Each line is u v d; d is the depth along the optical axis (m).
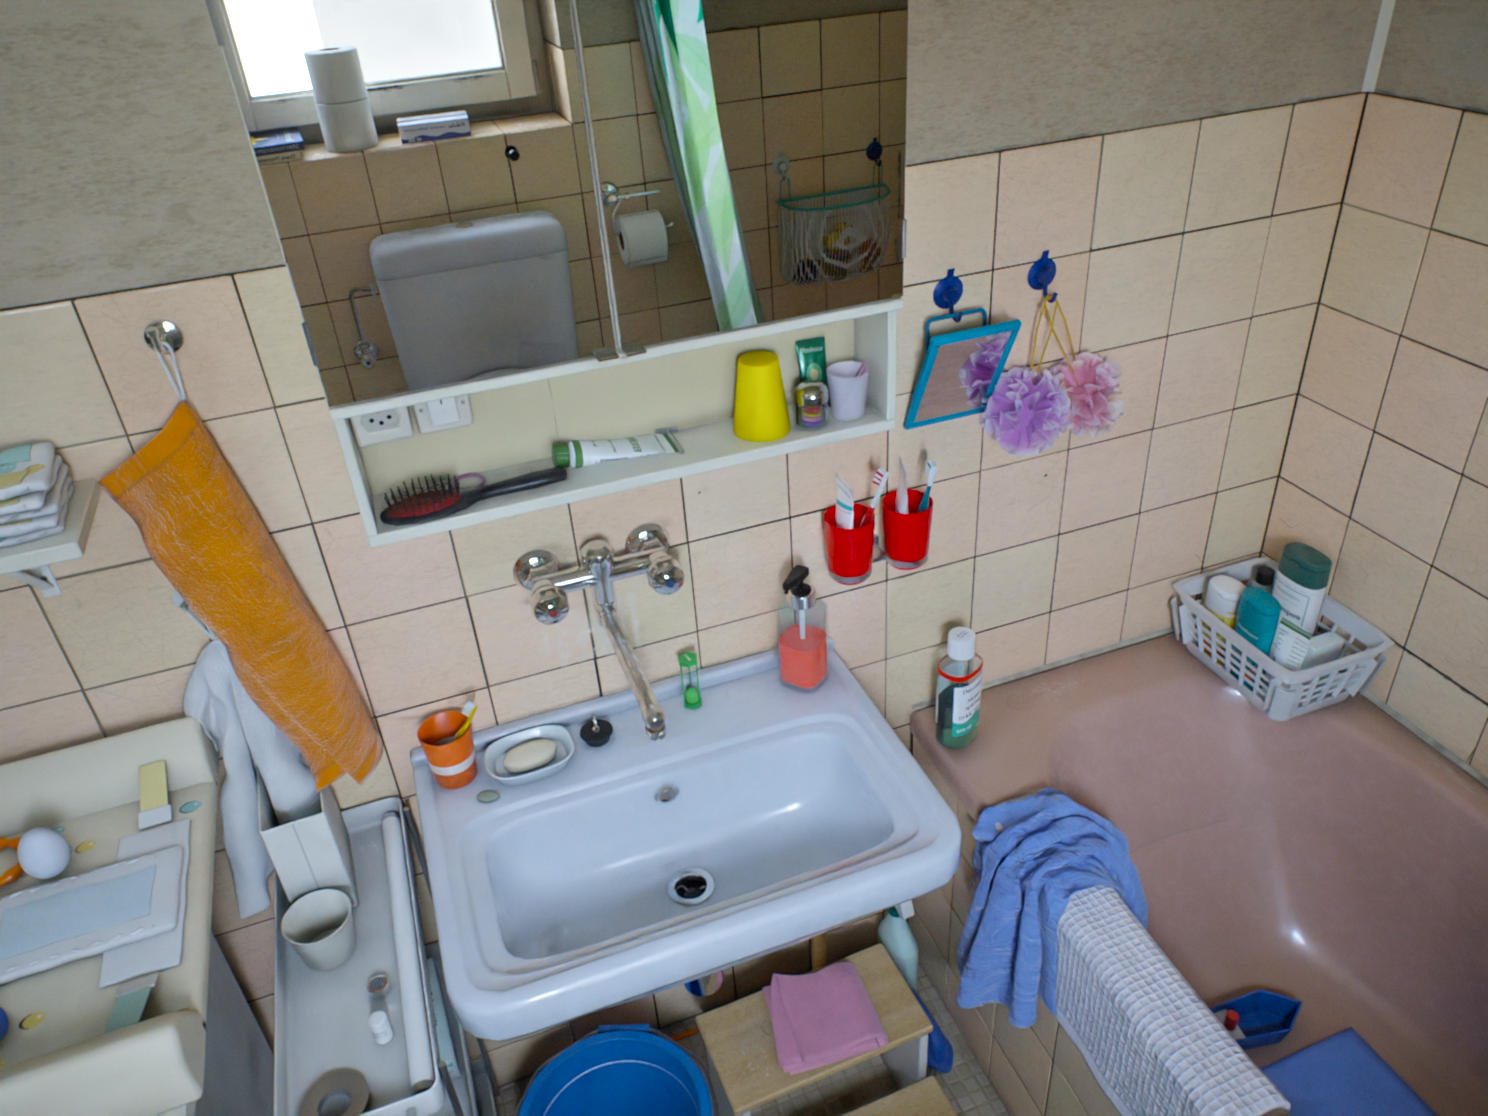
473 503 1.270
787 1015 1.720
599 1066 1.754
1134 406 1.670
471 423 1.258
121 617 1.286
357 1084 1.203
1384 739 1.701
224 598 1.233
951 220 1.404
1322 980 1.795
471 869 1.363
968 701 1.691
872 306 1.285
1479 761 1.619
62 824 1.262
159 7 1.017
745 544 1.546
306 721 1.331
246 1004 1.528
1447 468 1.553
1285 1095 1.641
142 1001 1.030
